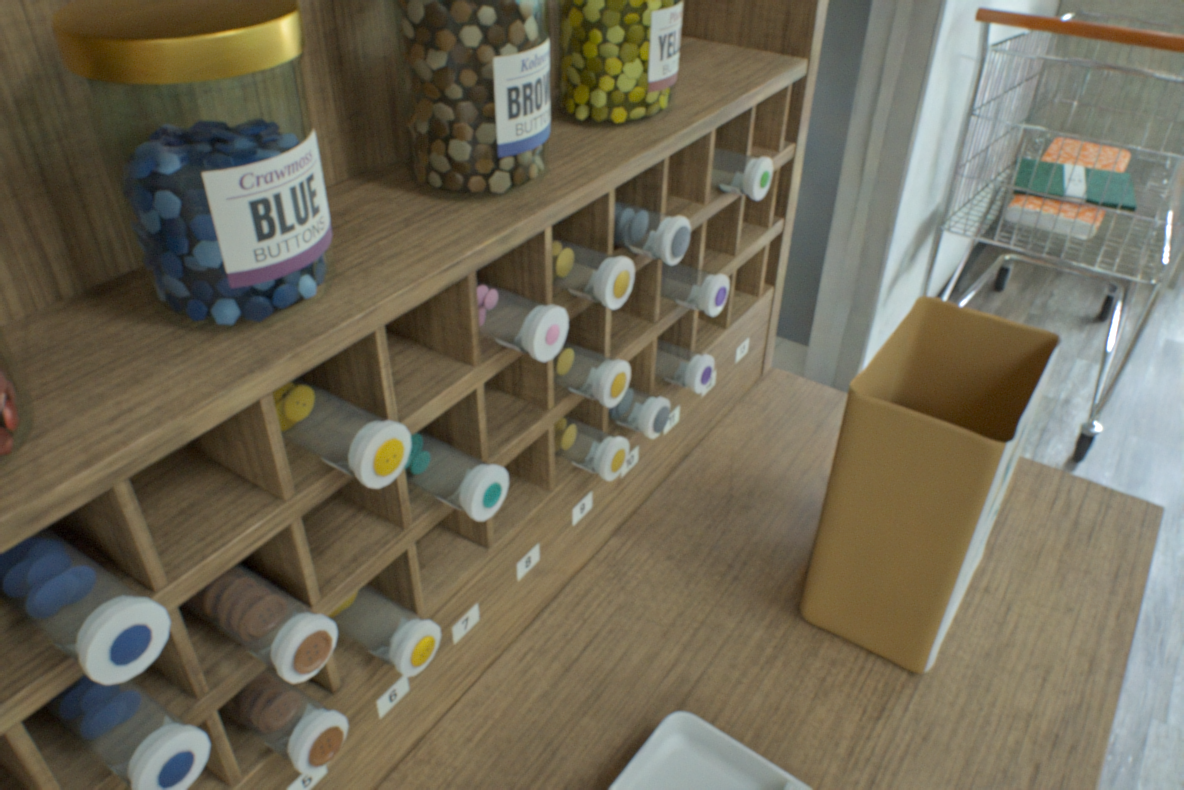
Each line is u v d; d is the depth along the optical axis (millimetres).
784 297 2652
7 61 347
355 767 512
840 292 2095
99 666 306
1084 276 2798
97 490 311
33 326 378
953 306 613
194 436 338
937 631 581
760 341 855
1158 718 1679
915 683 603
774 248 814
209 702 394
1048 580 679
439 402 460
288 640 383
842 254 2058
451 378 470
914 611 582
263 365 357
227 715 462
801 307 2636
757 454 794
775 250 815
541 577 631
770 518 729
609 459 597
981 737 571
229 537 375
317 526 477
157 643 324
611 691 594
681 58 710
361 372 427
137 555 341
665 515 730
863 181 1934
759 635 633
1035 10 2514
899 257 2151
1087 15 2513
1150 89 2512
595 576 675
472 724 573
